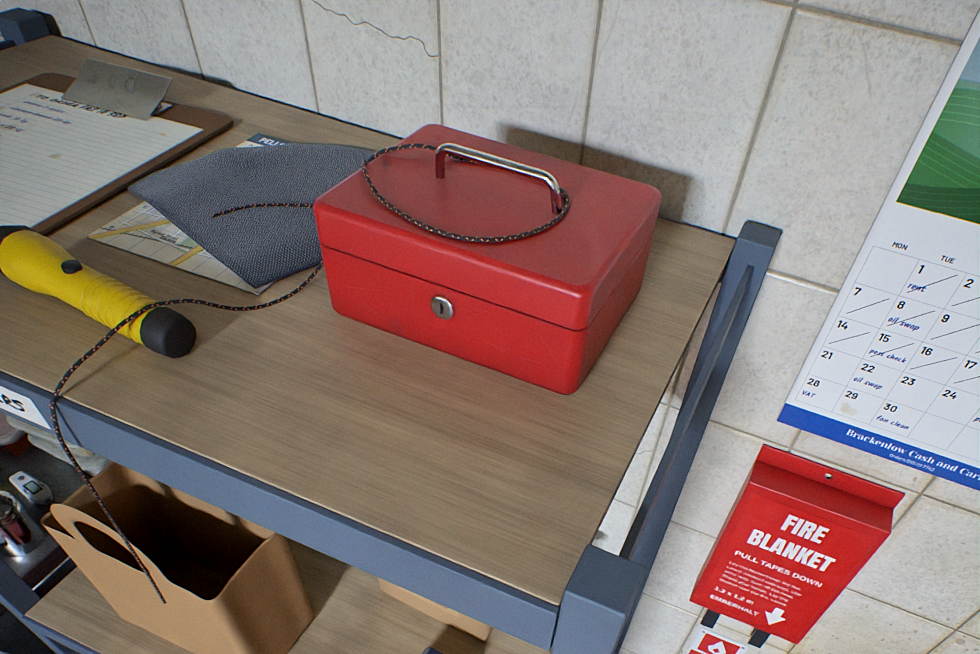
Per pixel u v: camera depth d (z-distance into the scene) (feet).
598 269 1.347
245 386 1.435
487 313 1.420
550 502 1.313
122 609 3.224
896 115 1.702
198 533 3.322
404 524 1.246
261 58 2.294
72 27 2.515
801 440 2.528
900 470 2.447
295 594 3.179
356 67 2.181
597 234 1.433
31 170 1.858
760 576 2.945
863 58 1.648
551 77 1.965
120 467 3.023
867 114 1.725
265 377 1.458
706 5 1.697
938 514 2.518
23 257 1.465
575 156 2.102
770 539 2.755
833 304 2.074
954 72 1.574
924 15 1.548
